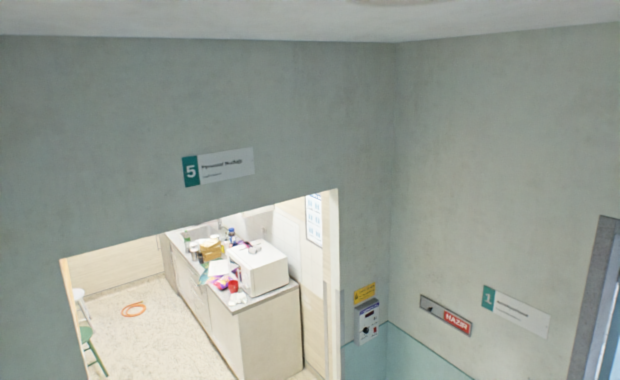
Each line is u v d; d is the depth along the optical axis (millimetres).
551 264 1517
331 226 2030
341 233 2002
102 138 1249
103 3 648
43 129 1151
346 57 1768
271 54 1541
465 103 1688
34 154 1151
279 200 1721
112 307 4555
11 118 1101
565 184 1418
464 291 1889
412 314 2225
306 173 1778
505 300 1710
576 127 1353
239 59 1466
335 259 2060
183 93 1370
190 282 3818
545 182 1475
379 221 2161
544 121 1436
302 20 952
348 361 2272
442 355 2094
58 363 1320
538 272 1566
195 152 1443
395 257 2250
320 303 3078
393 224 2210
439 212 1921
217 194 1535
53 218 1217
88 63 1182
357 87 1848
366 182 2029
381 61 1903
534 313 1611
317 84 1705
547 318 1569
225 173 1532
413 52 1863
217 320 3464
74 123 1194
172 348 3844
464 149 1736
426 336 2166
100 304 4622
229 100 1478
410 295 2208
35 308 1242
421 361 2240
